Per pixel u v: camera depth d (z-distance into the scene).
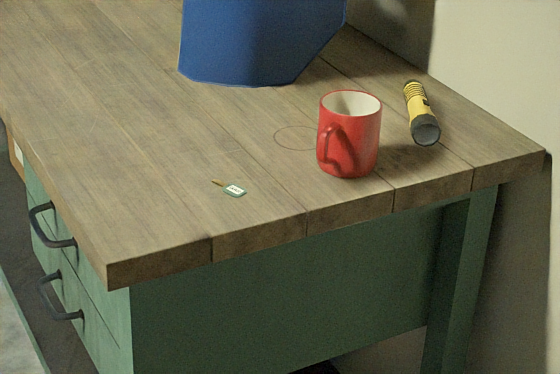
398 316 1.470
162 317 1.155
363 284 1.393
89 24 1.634
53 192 1.181
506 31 1.340
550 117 1.298
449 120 1.365
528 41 1.304
